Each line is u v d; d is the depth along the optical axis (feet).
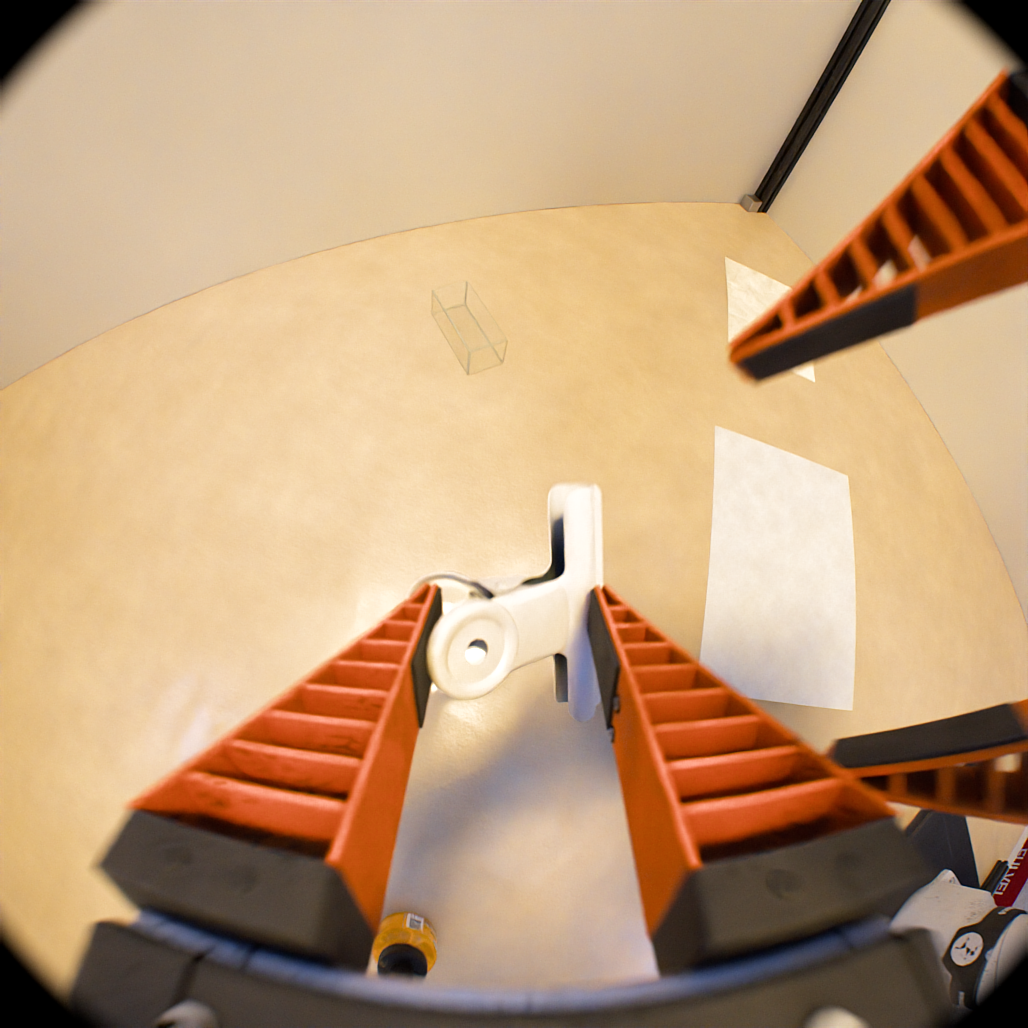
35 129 0.648
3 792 0.802
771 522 1.609
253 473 1.383
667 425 1.691
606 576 1.439
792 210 2.353
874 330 0.255
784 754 0.223
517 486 1.505
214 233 1.432
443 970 0.928
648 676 0.316
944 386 1.919
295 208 1.531
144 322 1.532
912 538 1.722
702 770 0.224
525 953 0.980
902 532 1.722
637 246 2.092
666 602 1.437
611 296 1.909
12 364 1.260
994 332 1.527
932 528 1.772
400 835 1.075
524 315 1.786
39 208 0.876
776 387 1.880
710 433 1.712
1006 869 1.092
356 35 0.999
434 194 1.775
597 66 1.408
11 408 1.287
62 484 1.237
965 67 0.932
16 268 0.976
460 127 1.510
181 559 1.243
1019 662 1.596
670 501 1.573
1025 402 1.485
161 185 1.131
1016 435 1.585
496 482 1.499
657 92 1.599
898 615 1.562
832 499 1.704
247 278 1.679
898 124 1.451
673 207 2.319
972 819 1.252
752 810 0.195
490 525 1.443
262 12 0.783
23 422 1.280
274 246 1.640
